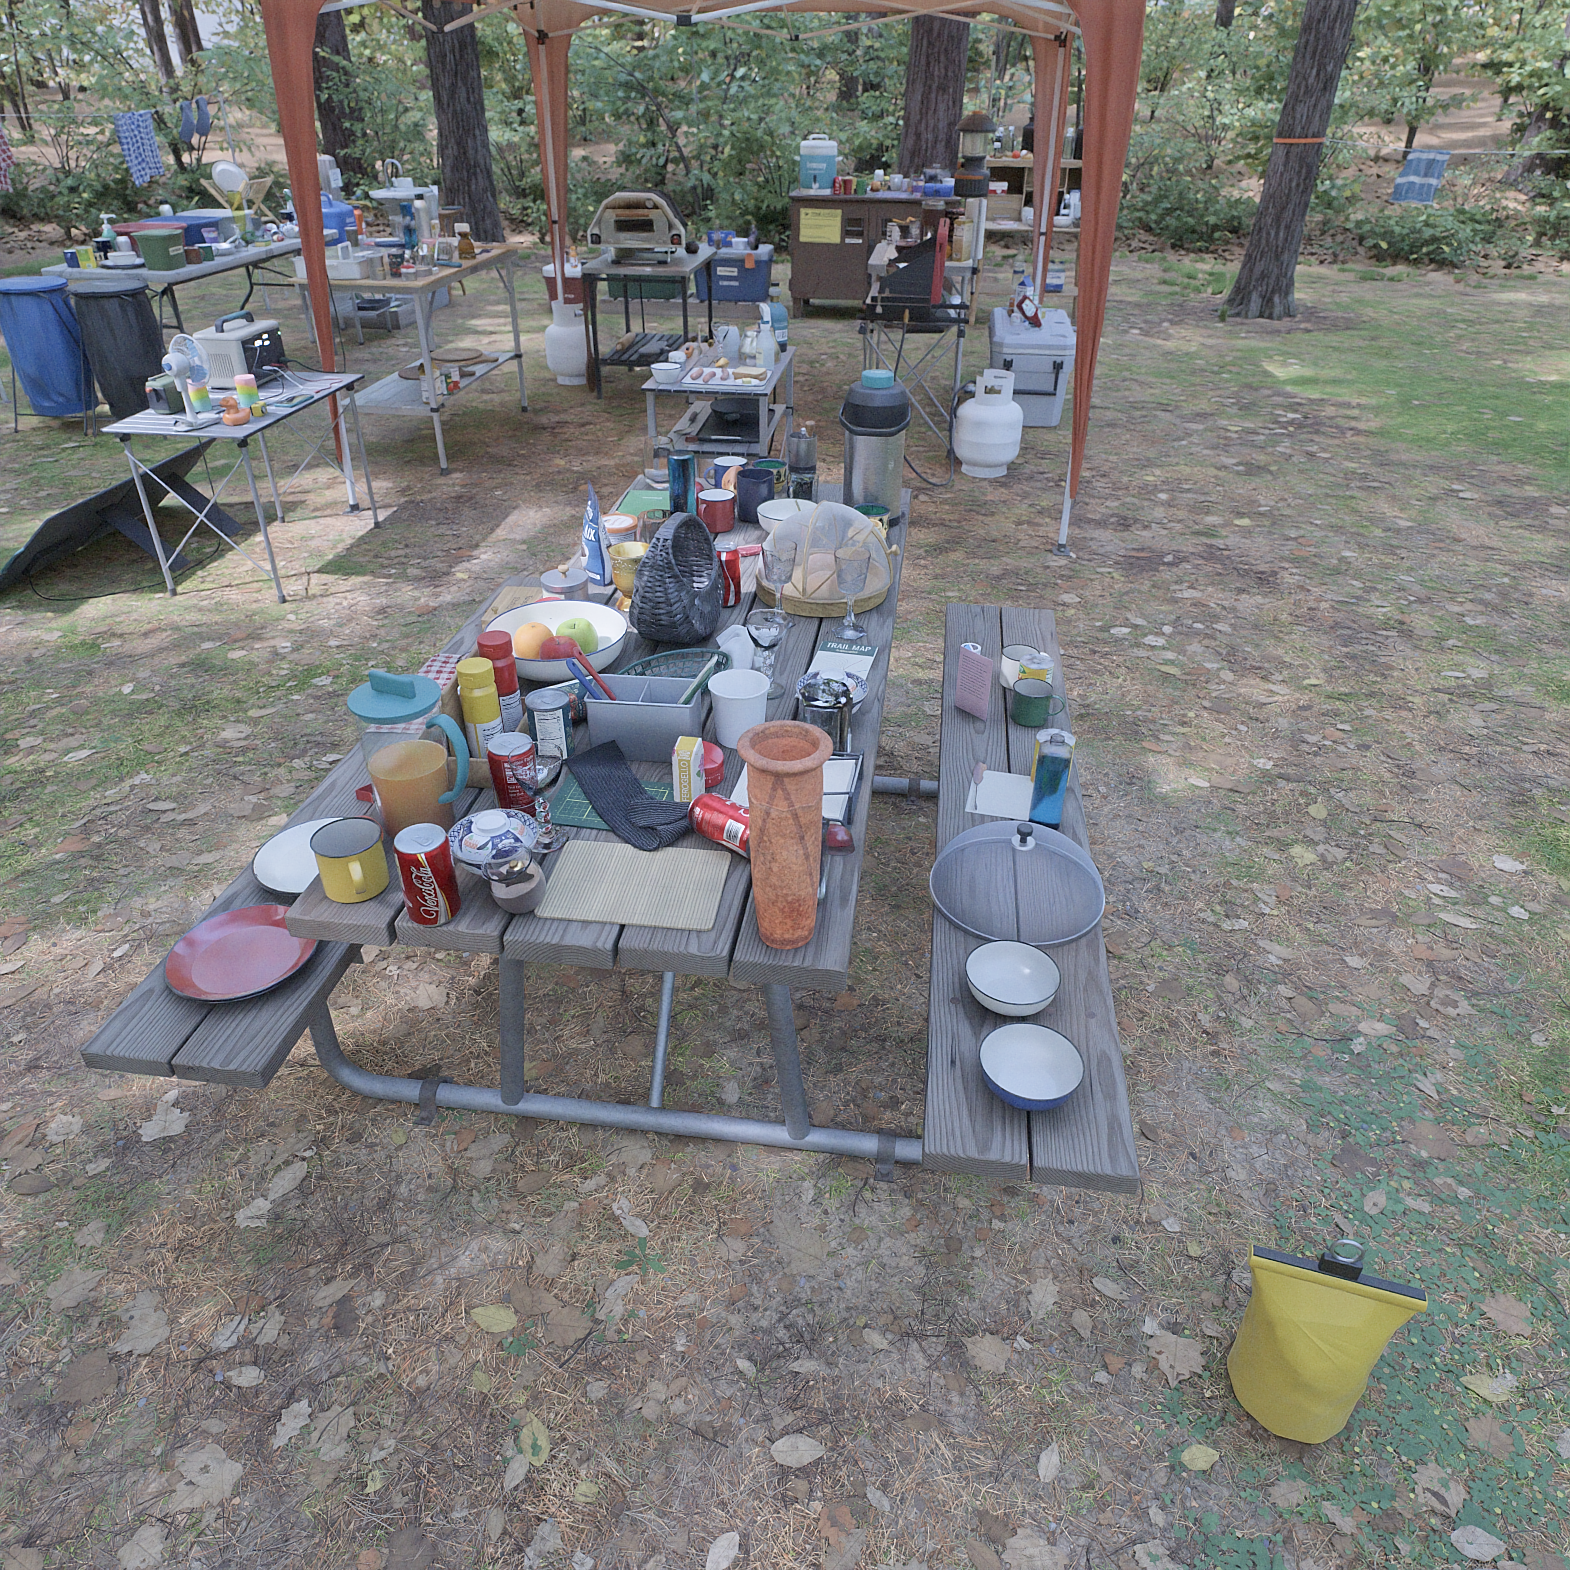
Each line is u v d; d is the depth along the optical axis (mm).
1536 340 8101
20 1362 1692
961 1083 1599
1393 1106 2125
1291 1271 1526
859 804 1647
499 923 1415
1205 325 8505
